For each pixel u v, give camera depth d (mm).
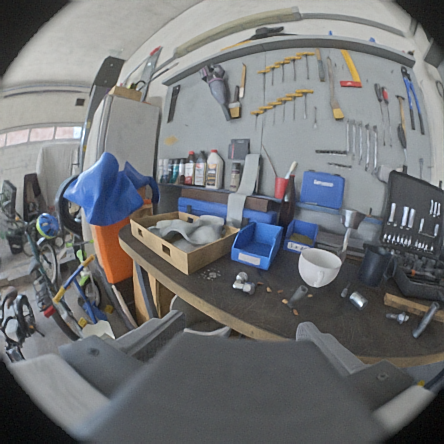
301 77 577
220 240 413
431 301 135
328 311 232
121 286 711
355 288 288
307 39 410
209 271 358
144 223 540
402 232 414
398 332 123
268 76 666
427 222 322
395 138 404
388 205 449
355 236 642
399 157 416
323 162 646
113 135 881
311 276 293
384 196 505
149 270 362
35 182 1302
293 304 247
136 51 1520
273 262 422
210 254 389
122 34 895
